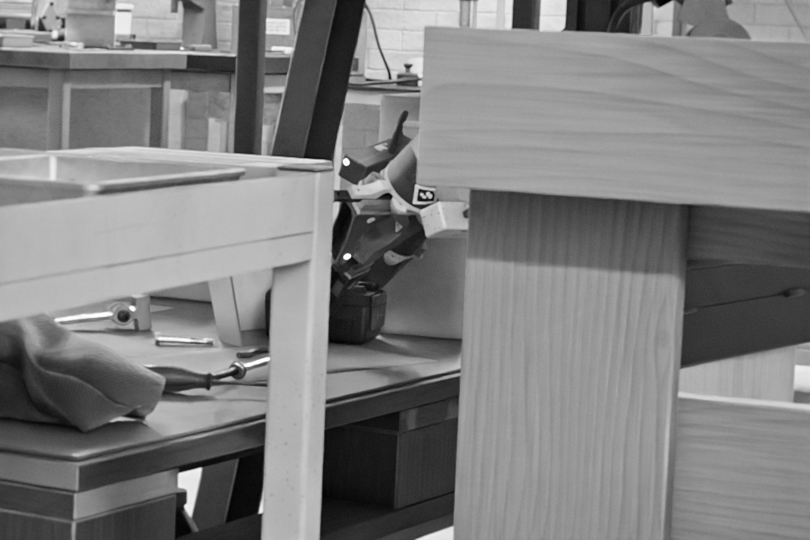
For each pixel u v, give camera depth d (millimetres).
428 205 2083
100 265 1222
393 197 2083
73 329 2598
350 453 2341
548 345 1561
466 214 2027
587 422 1555
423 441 2359
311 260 1489
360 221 2088
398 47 8764
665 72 1416
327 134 3720
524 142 1450
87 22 5973
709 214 1538
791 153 1393
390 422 2316
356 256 2508
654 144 1422
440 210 2015
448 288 2656
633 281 1537
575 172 1440
